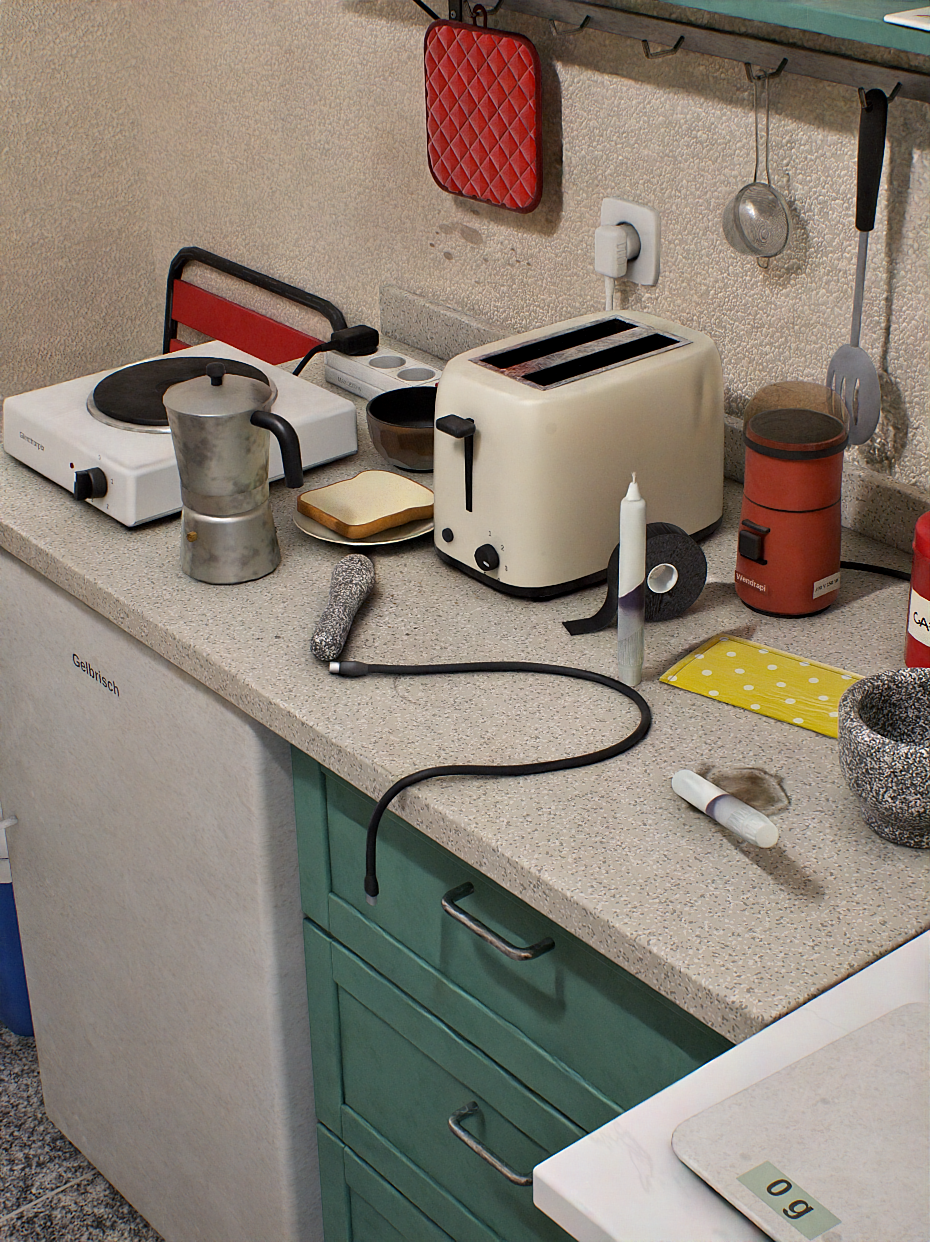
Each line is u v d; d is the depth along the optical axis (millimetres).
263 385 1866
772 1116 1215
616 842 1505
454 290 2401
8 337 2825
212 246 2795
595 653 1762
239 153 2671
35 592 2057
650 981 1405
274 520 2015
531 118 2127
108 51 2772
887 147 1838
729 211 1922
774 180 1956
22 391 2868
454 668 1730
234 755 1824
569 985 1571
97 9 2740
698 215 2050
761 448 1748
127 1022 2217
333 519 1934
